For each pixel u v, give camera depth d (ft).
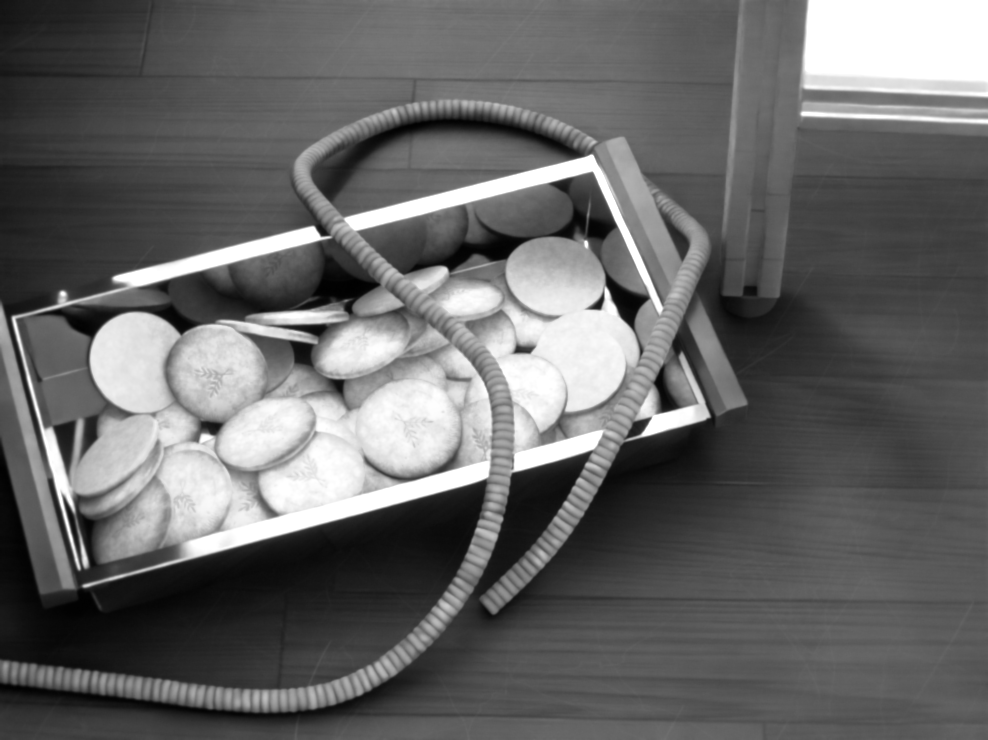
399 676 5.112
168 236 5.777
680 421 5.217
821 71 5.014
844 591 5.211
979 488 5.351
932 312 5.622
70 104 6.016
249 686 5.103
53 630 5.182
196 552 5.050
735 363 5.549
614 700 5.074
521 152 5.906
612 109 5.979
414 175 5.870
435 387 5.388
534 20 6.149
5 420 5.210
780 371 5.535
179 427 5.442
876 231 5.757
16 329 5.378
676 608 5.195
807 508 5.330
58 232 5.789
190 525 5.196
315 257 5.540
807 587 5.218
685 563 5.257
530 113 5.917
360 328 5.505
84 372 5.555
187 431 5.437
